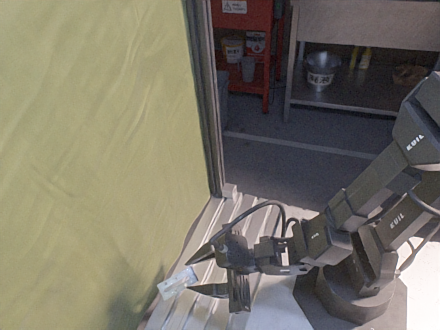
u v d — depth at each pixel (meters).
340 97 2.195
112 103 0.414
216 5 1.988
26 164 0.321
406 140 0.365
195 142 0.686
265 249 0.528
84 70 0.361
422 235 1.671
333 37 1.836
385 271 0.496
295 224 0.516
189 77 0.592
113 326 0.539
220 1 1.964
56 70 0.326
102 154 0.421
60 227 0.381
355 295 0.561
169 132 0.583
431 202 0.416
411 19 1.655
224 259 0.466
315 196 1.892
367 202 0.409
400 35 1.722
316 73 2.144
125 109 0.438
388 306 0.585
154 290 0.661
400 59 2.393
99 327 0.502
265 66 2.182
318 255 0.457
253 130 2.336
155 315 0.653
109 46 0.383
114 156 0.447
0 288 0.323
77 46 0.344
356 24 1.752
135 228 0.540
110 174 0.446
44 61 0.309
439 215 0.373
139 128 0.478
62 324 0.423
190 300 0.669
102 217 0.449
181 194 0.697
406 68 2.226
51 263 0.375
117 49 0.396
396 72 2.338
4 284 0.326
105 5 0.362
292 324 0.613
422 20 1.643
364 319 0.573
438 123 0.337
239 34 2.650
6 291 0.330
